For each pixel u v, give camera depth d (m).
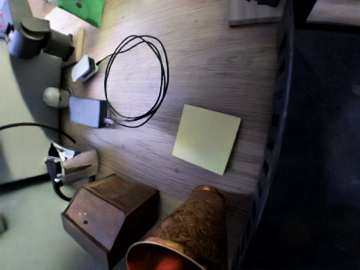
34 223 0.214
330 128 0.120
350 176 0.110
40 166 0.326
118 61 0.250
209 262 0.074
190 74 0.190
